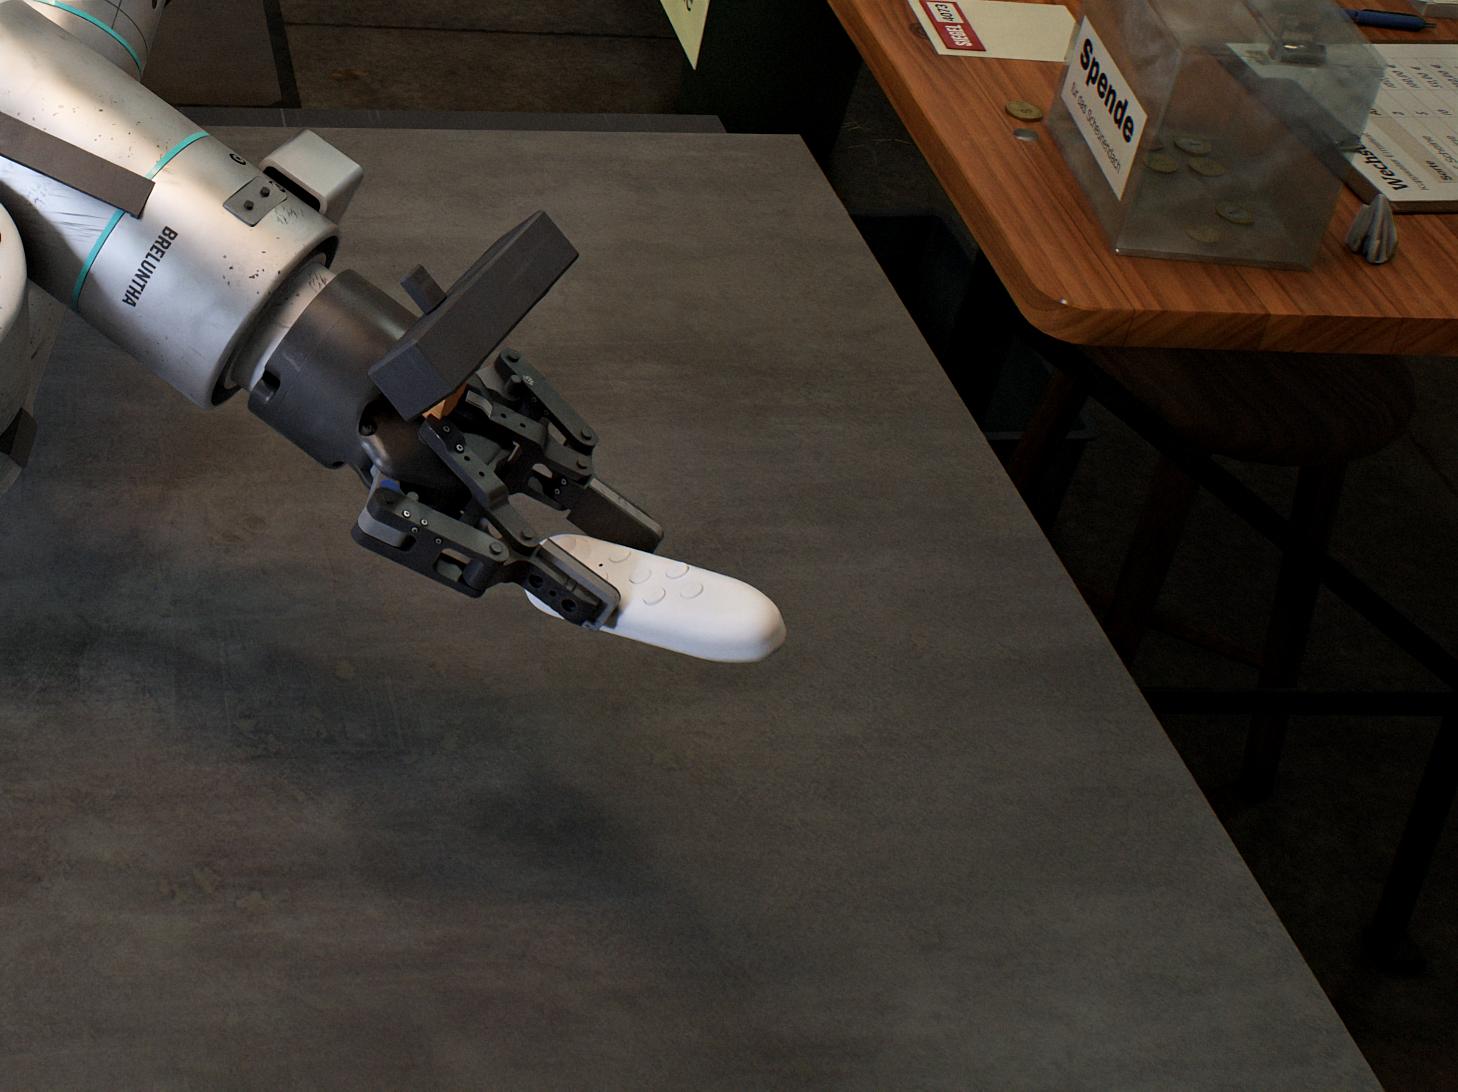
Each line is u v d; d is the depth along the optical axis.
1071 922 1.005
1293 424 1.795
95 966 0.944
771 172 1.552
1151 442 1.650
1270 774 2.046
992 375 1.586
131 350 0.977
